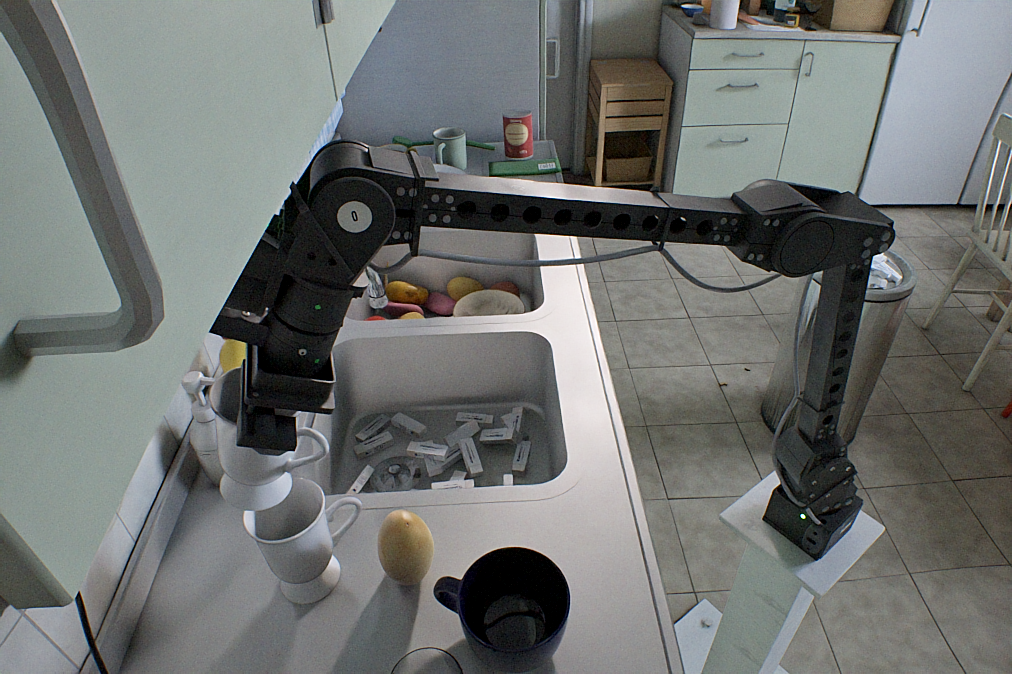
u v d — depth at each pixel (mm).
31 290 148
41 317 145
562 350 1036
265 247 457
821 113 3013
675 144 3149
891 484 1922
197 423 791
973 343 2446
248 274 464
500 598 684
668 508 1881
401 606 695
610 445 871
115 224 126
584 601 695
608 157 3634
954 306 2644
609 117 3317
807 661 1509
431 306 1396
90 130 115
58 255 159
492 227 506
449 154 1576
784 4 2824
